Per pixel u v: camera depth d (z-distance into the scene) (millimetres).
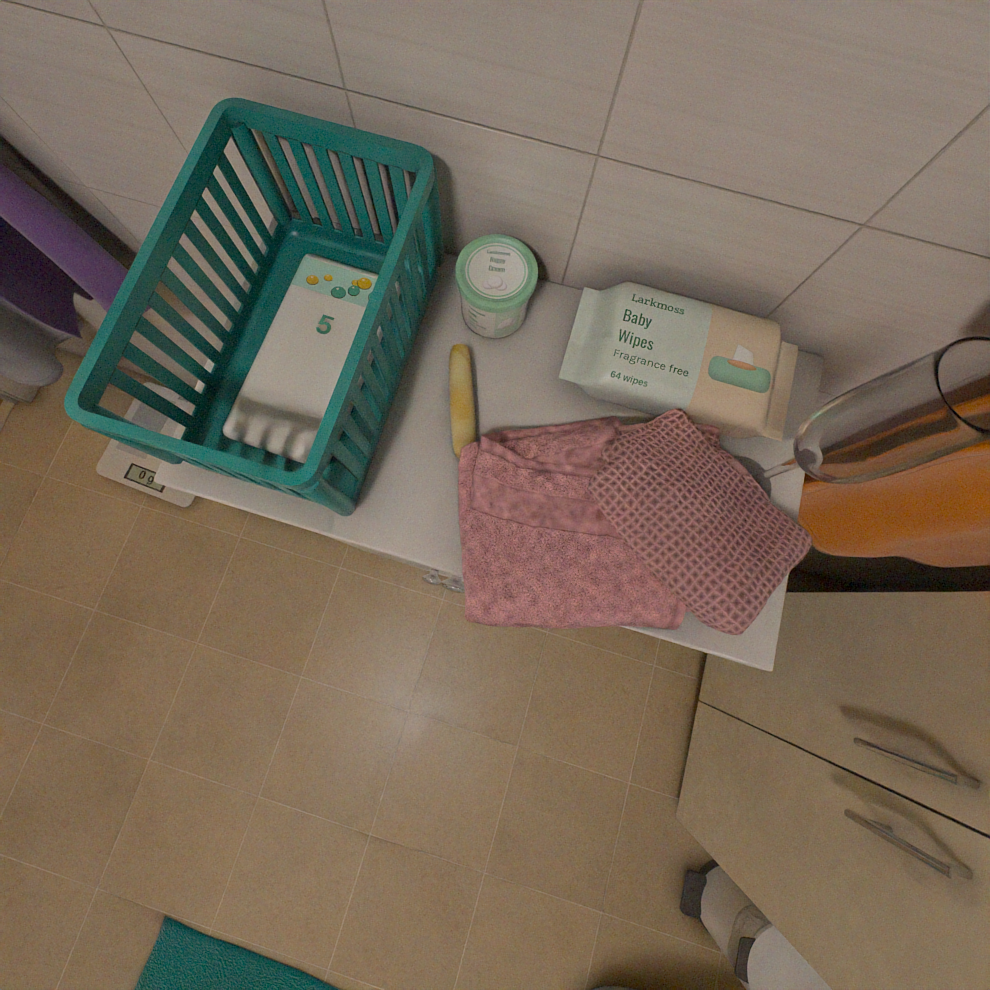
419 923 1106
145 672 1209
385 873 1125
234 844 1134
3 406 1343
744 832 843
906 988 523
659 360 405
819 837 688
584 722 1199
